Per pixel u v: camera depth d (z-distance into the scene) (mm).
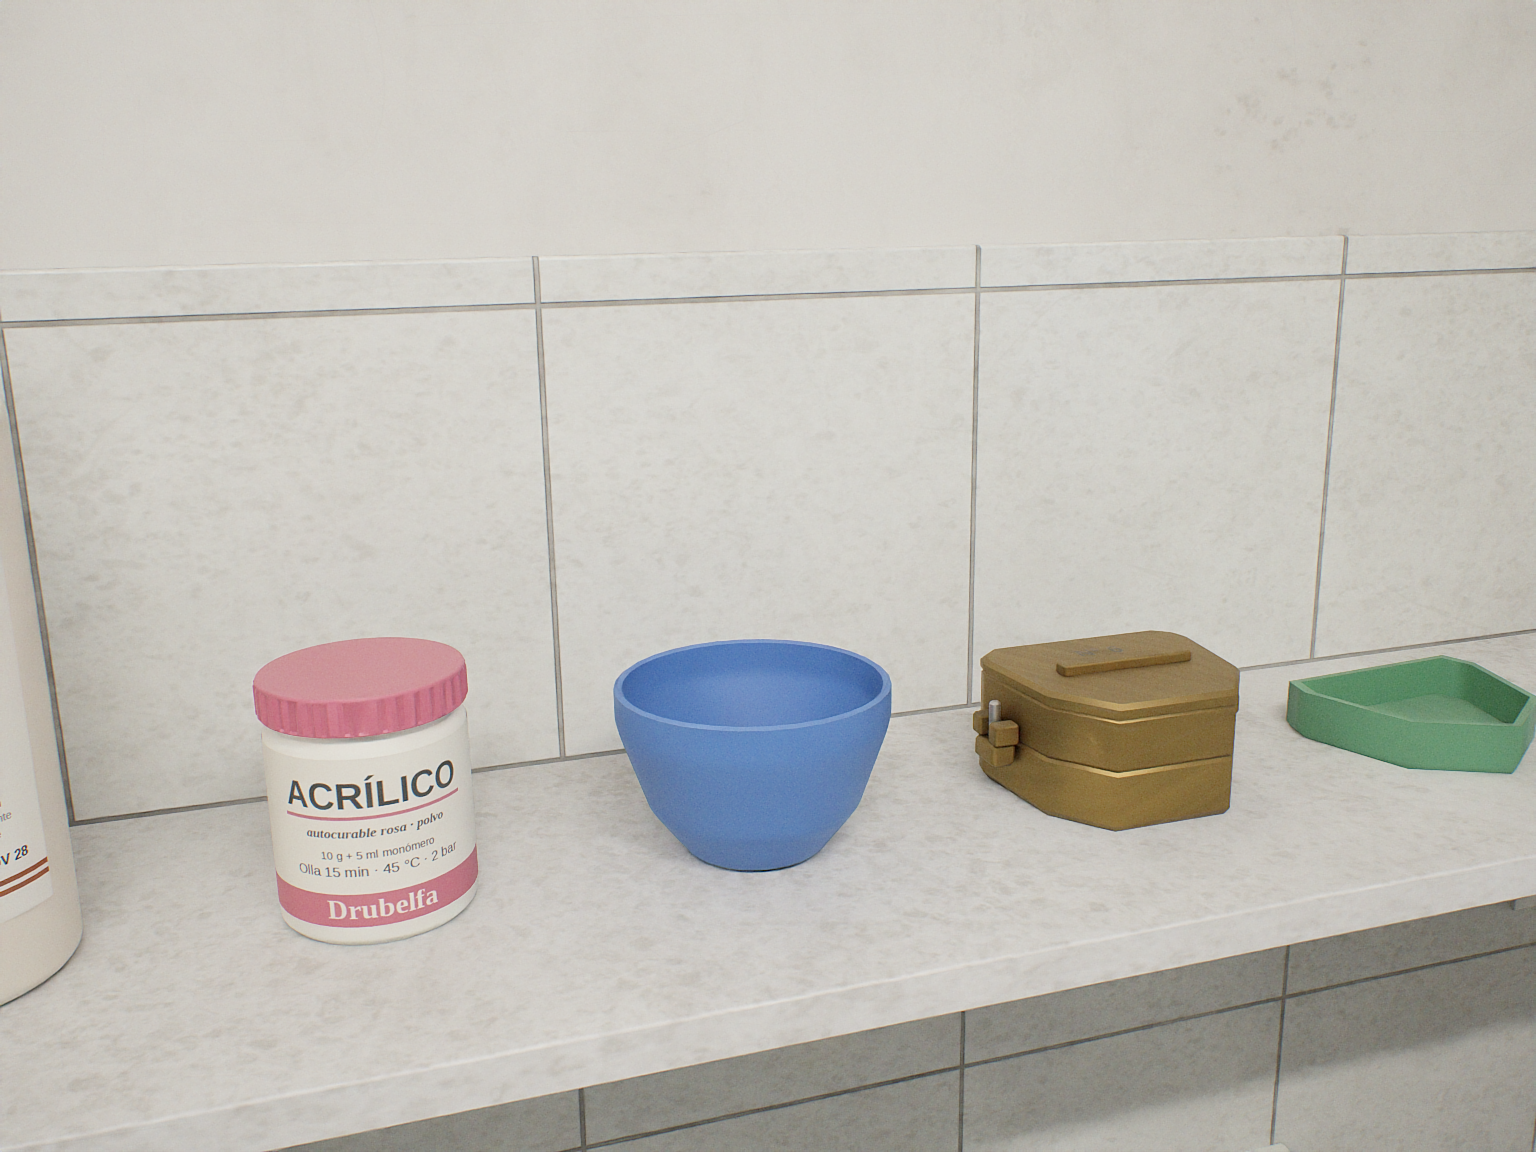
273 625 587
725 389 625
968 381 660
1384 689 682
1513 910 852
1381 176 714
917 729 671
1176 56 664
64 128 530
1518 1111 895
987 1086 759
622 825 572
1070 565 700
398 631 604
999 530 684
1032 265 657
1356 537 751
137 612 570
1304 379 718
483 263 580
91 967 471
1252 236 699
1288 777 609
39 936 453
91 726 574
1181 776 561
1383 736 621
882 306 639
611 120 591
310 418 573
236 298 554
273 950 480
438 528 599
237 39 541
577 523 618
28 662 445
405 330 577
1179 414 700
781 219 623
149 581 568
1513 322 751
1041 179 657
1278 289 701
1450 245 727
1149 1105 798
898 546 669
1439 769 614
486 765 630
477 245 586
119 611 567
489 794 604
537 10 572
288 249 564
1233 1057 809
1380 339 727
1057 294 664
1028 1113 772
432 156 572
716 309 615
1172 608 725
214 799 596
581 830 568
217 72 541
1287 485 730
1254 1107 823
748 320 621
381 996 451
